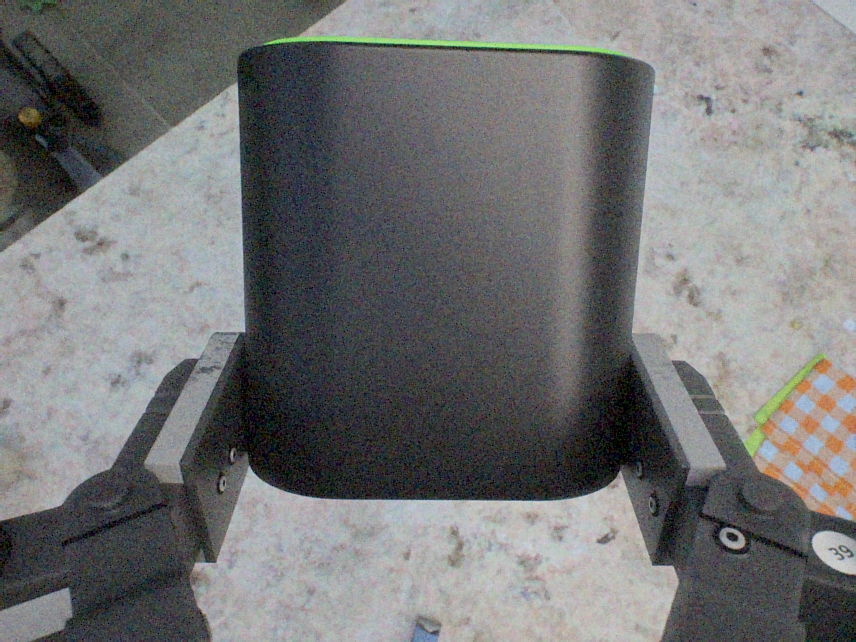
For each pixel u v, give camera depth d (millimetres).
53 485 580
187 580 70
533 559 574
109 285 633
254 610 556
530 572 571
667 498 98
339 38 95
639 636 560
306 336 101
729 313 643
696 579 71
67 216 651
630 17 739
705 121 704
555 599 566
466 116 95
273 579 563
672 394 106
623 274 105
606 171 99
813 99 715
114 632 65
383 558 571
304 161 96
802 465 597
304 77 94
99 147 1349
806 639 87
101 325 621
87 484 89
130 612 67
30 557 85
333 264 98
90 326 621
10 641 85
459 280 99
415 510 583
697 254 660
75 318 623
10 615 83
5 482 566
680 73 720
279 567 566
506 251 99
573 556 576
